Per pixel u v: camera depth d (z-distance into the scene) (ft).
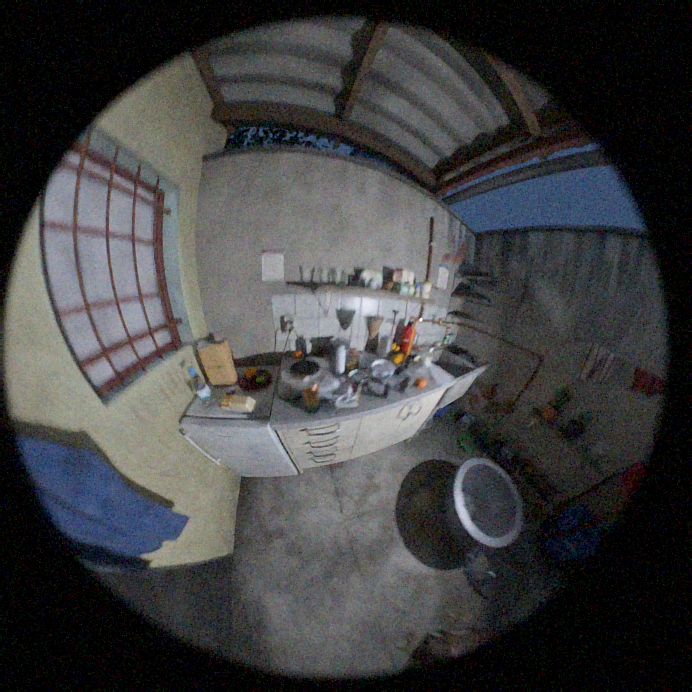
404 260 2.621
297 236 1.956
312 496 2.134
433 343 4.131
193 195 0.860
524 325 1.848
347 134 0.879
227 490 1.531
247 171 1.040
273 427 1.353
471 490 1.411
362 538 1.249
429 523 1.265
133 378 0.639
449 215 2.185
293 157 1.101
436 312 3.561
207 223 1.309
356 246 2.283
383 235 2.266
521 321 1.925
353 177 1.533
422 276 2.909
